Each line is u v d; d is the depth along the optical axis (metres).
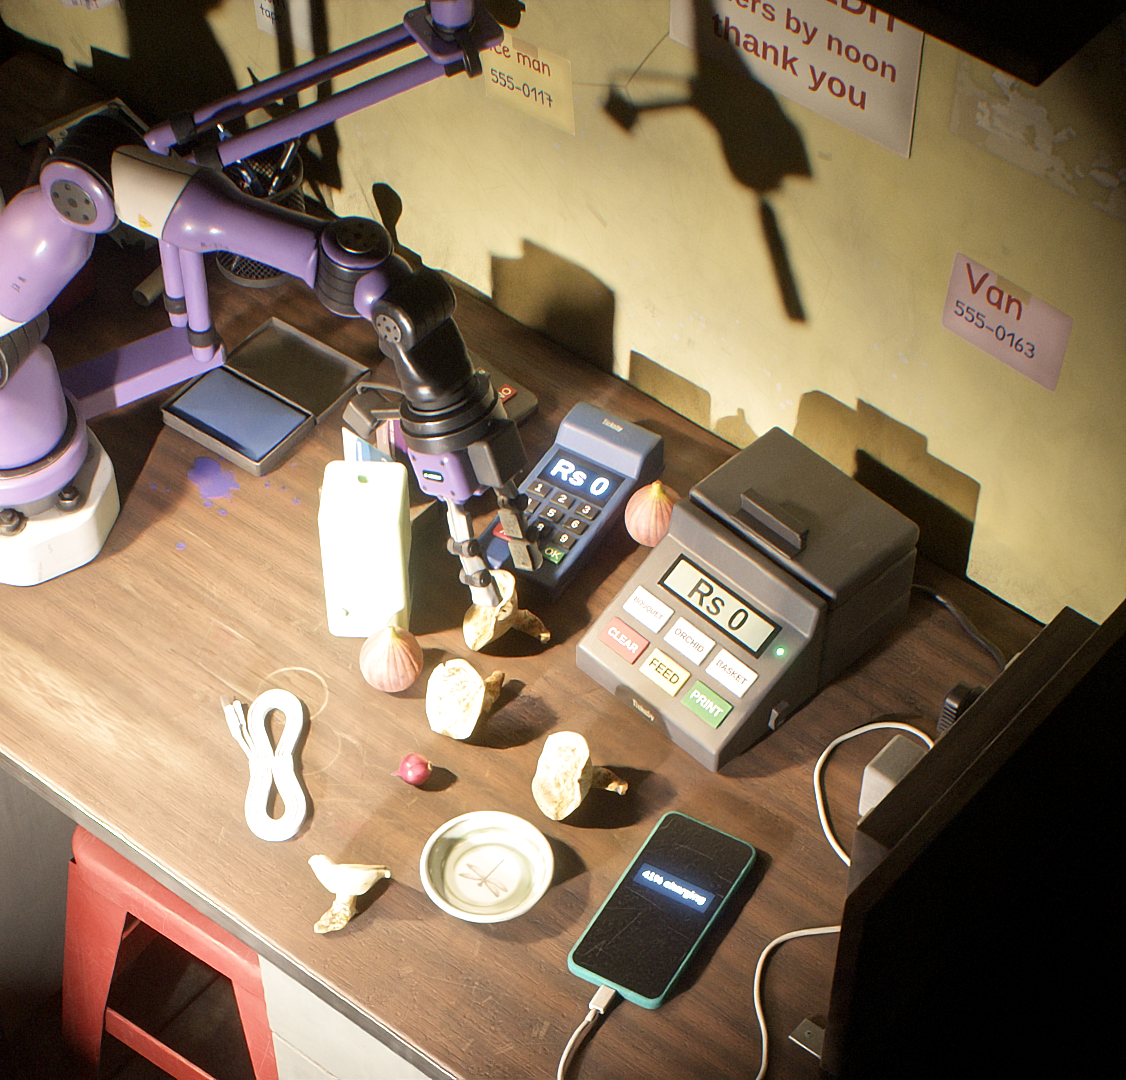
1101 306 1.901
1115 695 1.977
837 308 2.091
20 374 2.131
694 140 2.071
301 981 2.055
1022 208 1.889
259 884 2.076
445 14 2.062
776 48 1.941
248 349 2.365
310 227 1.839
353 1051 2.145
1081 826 2.096
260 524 2.263
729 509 2.101
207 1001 2.936
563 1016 2.004
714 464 2.276
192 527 2.265
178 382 2.258
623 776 2.114
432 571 2.229
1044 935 2.259
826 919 2.038
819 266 2.073
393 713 2.155
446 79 2.220
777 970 2.017
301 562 2.240
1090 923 2.402
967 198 1.919
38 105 2.553
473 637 2.181
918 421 2.116
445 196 2.329
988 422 2.063
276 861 2.087
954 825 1.841
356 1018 2.031
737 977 2.015
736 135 2.036
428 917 2.054
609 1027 1.998
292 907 2.064
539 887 2.042
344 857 2.086
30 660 2.200
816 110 1.957
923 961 1.966
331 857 2.086
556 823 2.093
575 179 2.198
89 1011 2.678
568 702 2.153
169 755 2.143
